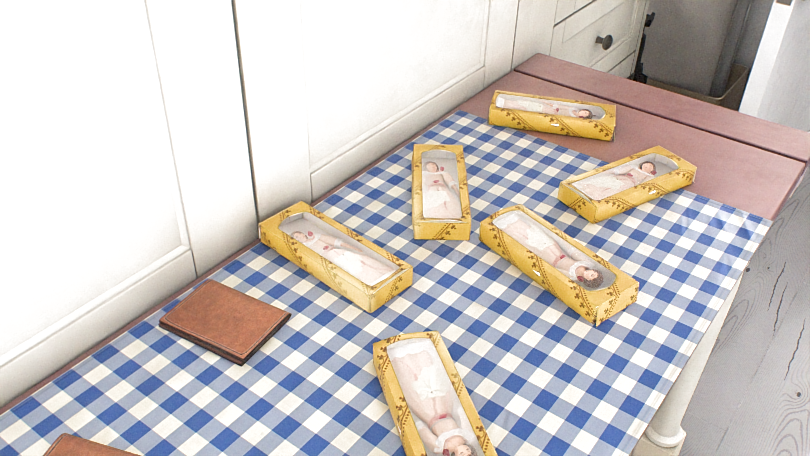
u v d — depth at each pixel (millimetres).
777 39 1392
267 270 836
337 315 781
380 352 707
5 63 575
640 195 937
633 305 803
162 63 684
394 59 990
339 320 775
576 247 840
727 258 870
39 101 609
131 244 744
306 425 669
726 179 1006
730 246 888
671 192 977
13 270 648
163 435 657
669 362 739
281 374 715
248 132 813
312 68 864
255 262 846
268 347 743
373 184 976
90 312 727
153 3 652
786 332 1874
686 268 854
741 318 1910
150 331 757
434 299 804
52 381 702
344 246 855
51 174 643
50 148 633
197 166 767
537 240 854
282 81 821
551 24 1325
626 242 890
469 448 631
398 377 695
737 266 859
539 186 981
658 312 795
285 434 660
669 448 1483
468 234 881
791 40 1451
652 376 724
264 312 769
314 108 894
